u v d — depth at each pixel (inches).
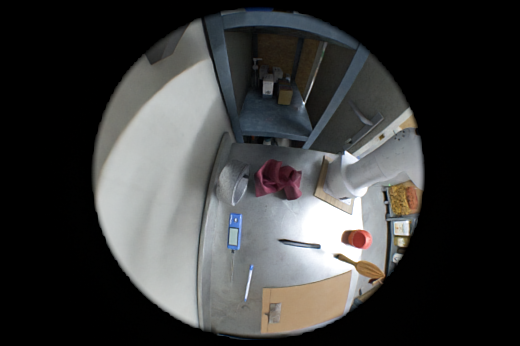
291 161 13.49
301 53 17.58
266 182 11.83
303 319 5.26
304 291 7.20
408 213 24.31
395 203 32.52
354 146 12.86
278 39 14.94
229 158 13.71
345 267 7.90
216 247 9.59
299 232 10.20
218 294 7.22
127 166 2.39
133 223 2.49
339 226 10.12
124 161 2.23
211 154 10.28
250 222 10.74
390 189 38.24
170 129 4.55
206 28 3.31
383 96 5.91
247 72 19.05
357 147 12.20
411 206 21.61
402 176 26.36
